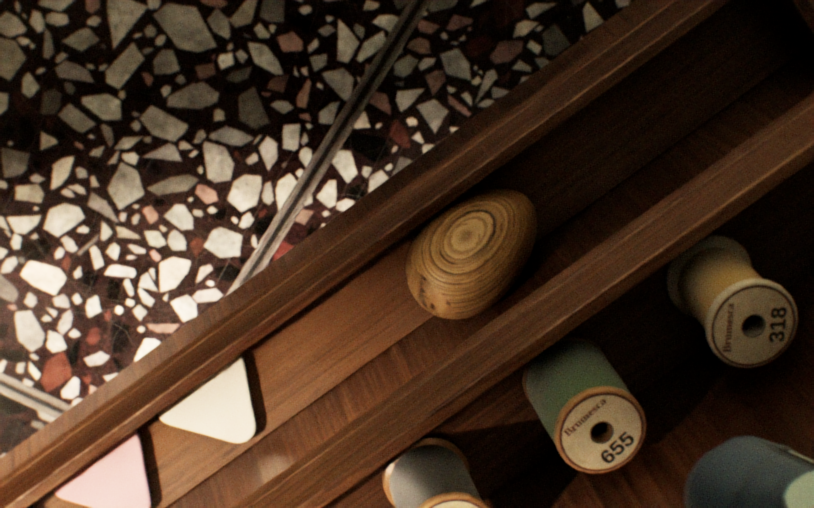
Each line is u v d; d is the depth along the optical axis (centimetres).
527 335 64.9
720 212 64.0
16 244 104.1
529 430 68.1
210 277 106.8
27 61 100.7
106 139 102.9
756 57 80.9
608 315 67.1
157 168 104.0
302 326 81.5
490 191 79.2
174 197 104.8
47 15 100.0
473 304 77.9
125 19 100.8
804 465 17.6
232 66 102.7
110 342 107.1
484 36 104.7
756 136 66.2
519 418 67.9
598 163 81.3
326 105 104.5
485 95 105.9
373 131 105.5
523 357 64.6
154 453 82.4
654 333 67.6
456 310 78.0
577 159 81.1
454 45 104.6
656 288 67.0
